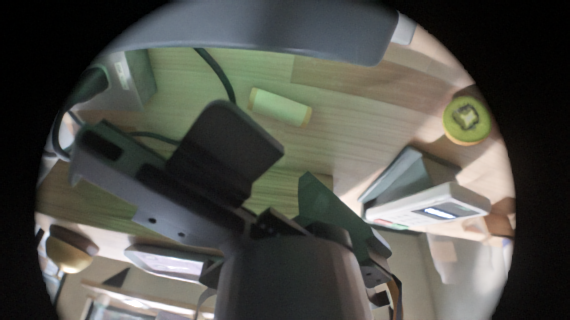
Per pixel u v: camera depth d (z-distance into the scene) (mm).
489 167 260
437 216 251
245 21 78
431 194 217
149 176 64
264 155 71
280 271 59
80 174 51
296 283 56
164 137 287
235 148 69
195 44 89
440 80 185
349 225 118
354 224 116
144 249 230
